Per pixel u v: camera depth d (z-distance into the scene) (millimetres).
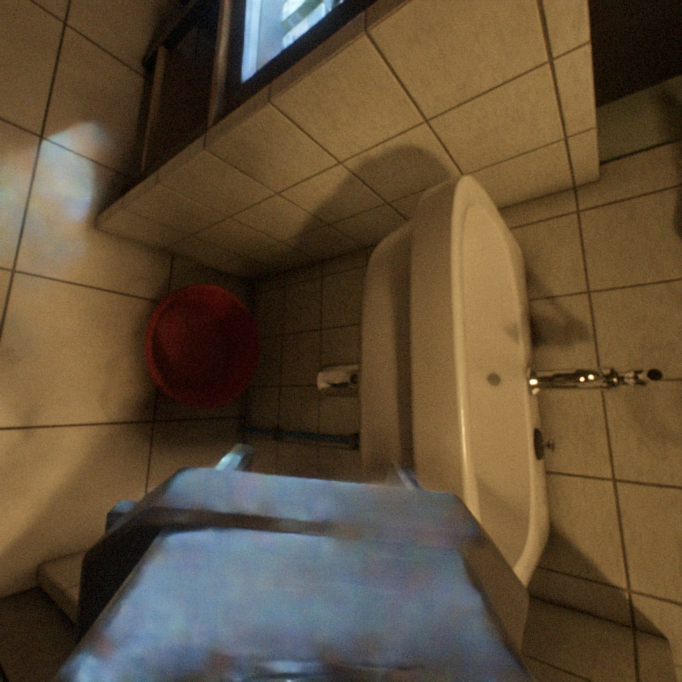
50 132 771
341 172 602
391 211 727
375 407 388
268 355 1071
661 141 583
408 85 433
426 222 372
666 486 508
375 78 424
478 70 412
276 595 71
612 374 492
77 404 754
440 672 59
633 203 586
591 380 446
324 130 507
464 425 306
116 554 89
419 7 346
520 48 386
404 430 358
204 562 77
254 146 541
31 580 667
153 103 862
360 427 408
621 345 564
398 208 715
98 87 859
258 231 822
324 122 493
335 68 411
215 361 1025
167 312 922
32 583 668
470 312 599
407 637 66
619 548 526
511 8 346
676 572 487
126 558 89
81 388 763
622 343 564
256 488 104
